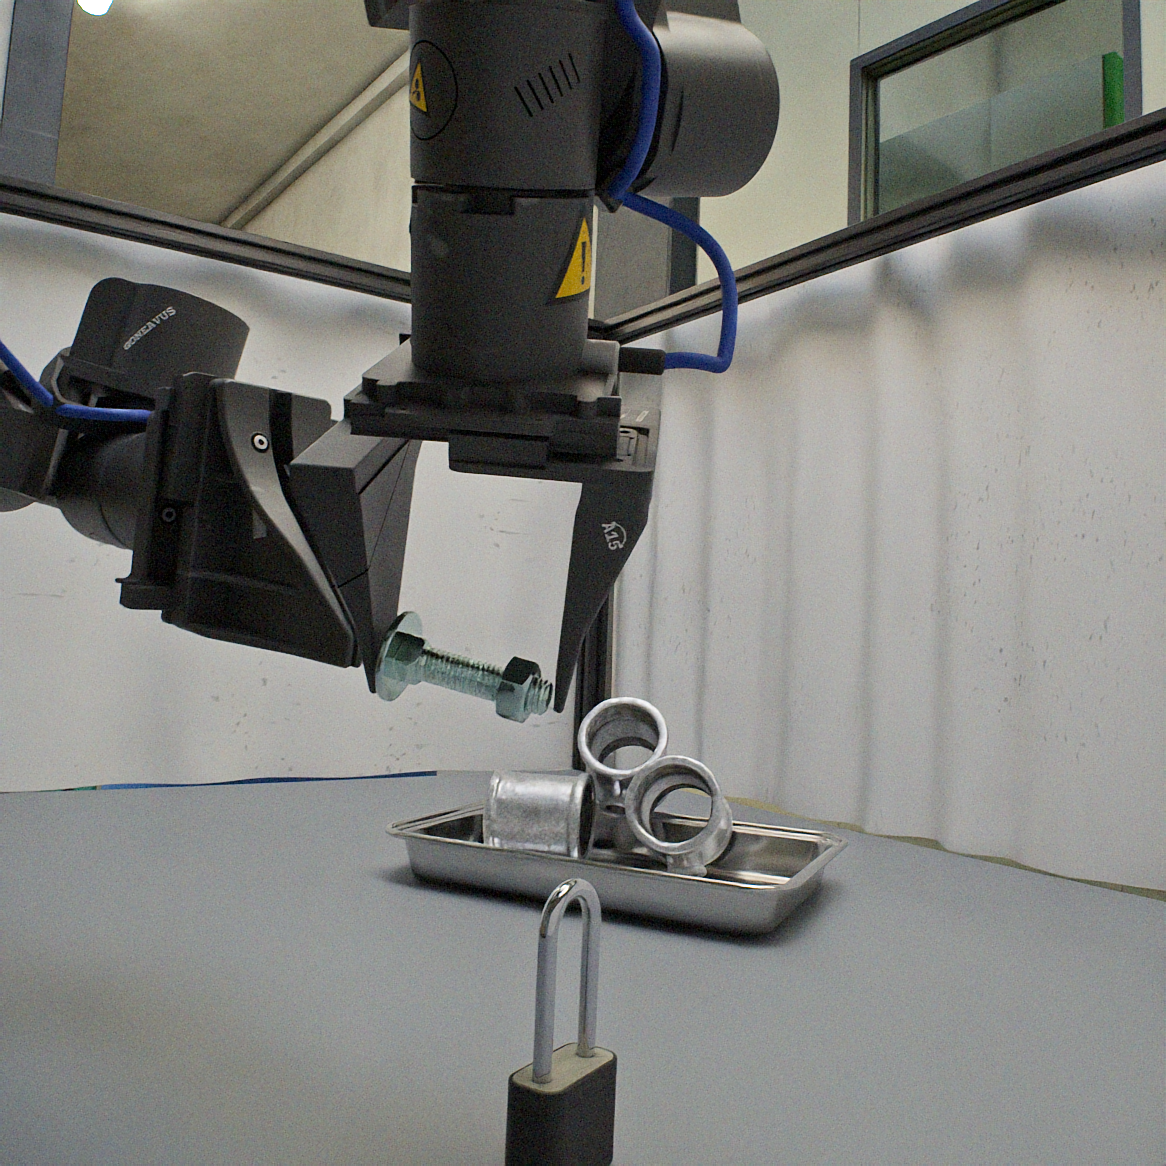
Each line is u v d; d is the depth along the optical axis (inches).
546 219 11.40
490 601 52.18
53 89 44.41
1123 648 32.00
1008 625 35.54
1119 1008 20.31
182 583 15.45
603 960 22.44
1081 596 32.81
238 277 44.76
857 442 41.82
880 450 39.94
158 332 17.89
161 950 21.54
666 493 51.16
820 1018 19.40
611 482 11.48
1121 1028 19.20
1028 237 35.34
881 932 25.43
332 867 29.82
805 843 30.60
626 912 25.70
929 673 38.66
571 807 30.31
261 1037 17.31
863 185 56.21
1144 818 31.24
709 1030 18.61
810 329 43.89
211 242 42.35
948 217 36.03
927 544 38.99
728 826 31.11
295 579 14.84
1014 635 35.31
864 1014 19.68
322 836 34.07
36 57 43.96
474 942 23.32
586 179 11.64
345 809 39.22
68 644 40.54
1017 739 34.88
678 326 51.56
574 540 11.85
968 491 36.74
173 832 33.41
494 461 11.58
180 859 29.76
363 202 132.55
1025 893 29.99
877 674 39.29
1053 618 33.55
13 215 39.73
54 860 28.72
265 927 23.62
